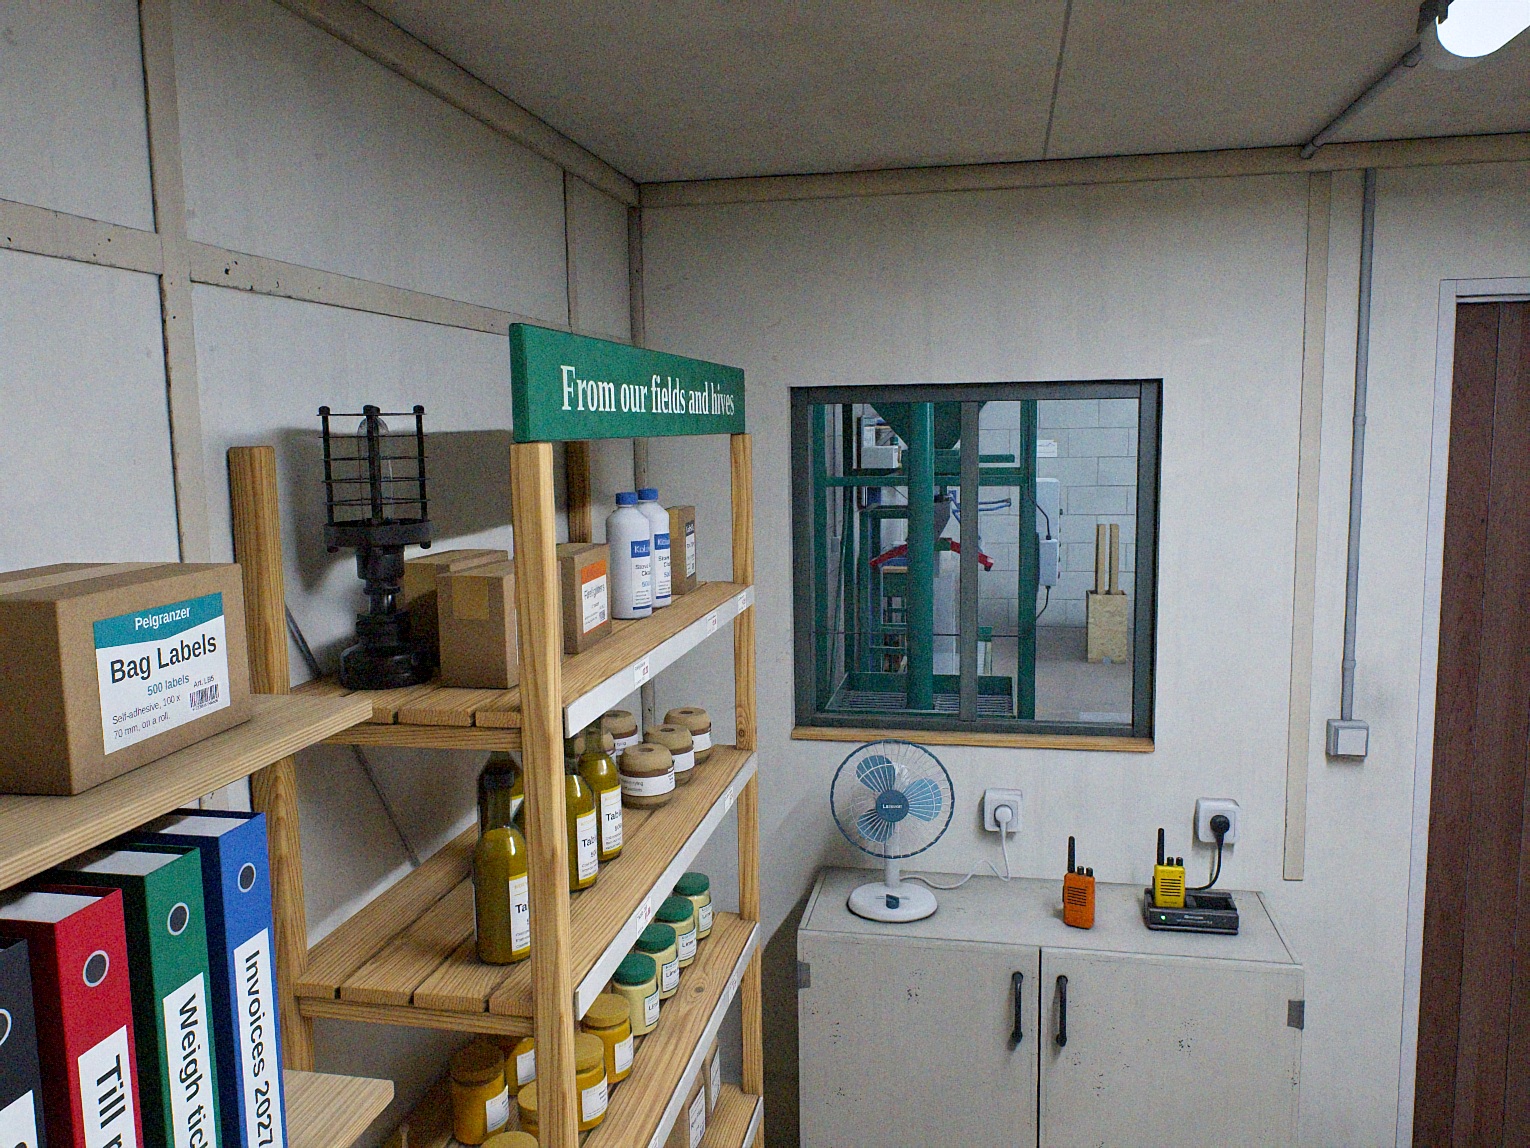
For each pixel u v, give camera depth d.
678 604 1.918
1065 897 2.319
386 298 1.544
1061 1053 2.239
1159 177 2.331
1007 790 2.551
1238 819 2.432
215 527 1.219
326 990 1.288
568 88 1.824
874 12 1.508
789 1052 2.741
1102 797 2.527
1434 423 2.311
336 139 1.436
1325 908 2.463
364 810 1.511
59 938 0.701
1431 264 2.279
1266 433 2.374
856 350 2.516
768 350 2.553
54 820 0.705
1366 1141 2.504
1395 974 2.452
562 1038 1.237
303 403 1.372
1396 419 2.324
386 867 1.567
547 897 1.219
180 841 0.851
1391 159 2.244
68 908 0.728
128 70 1.093
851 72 1.764
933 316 2.476
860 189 2.444
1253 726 2.448
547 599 1.183
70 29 1.025
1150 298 2.387
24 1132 0.676
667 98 1.888
